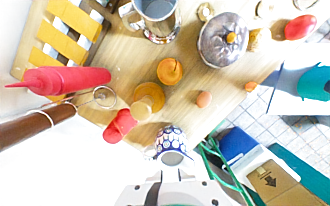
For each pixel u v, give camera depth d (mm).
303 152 1391
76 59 279
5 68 315
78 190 377
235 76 339
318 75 454
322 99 461
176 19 243
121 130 282
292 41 310
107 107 363
